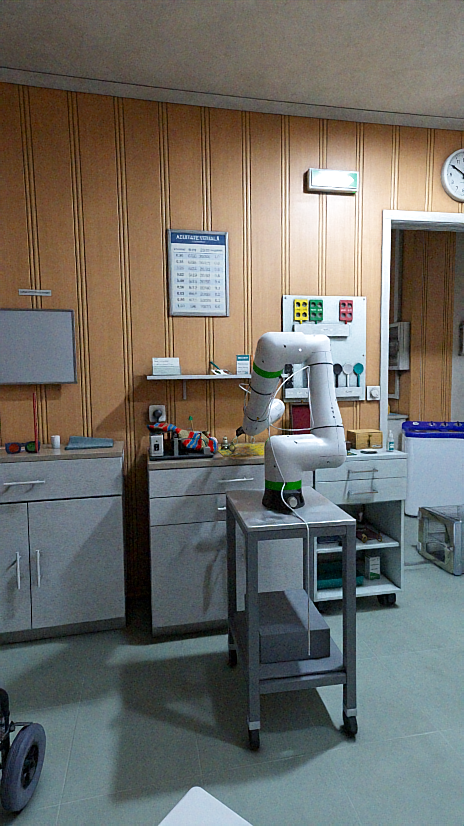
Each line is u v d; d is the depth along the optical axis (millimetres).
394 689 1764
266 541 2126
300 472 1647
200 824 506
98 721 1625
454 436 3641
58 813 1302
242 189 2464
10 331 2238
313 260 2568
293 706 1678
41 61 2121
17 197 2247
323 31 1955
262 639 1556
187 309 2441
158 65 2145
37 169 2256
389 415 4232
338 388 2613
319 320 2585
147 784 1380
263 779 1389
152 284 2401
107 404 2398
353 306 2620
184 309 2438
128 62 2125
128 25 1910
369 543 2319
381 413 2703
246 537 1449
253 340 2531
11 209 2245
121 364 2398
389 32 1973
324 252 2577
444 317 4201
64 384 2349
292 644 1575
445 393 4264
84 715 1654
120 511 2095
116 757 1475
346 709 1539
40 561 2041
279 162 2490
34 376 2274
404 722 1604
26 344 2256
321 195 2551
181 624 2139
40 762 1397
